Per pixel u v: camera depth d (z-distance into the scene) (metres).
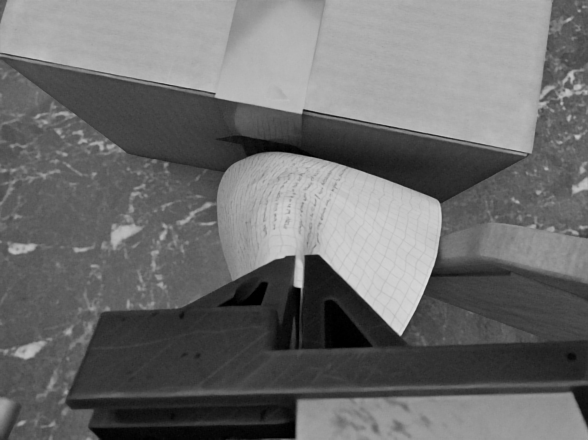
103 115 0.325
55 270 0.431
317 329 0.104
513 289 0.196
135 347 0.074
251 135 0.301
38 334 0.424
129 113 0.308
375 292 0.172
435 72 0.249
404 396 0.067
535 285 0.167
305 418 0.066
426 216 0.218
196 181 0.443
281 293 0.099
